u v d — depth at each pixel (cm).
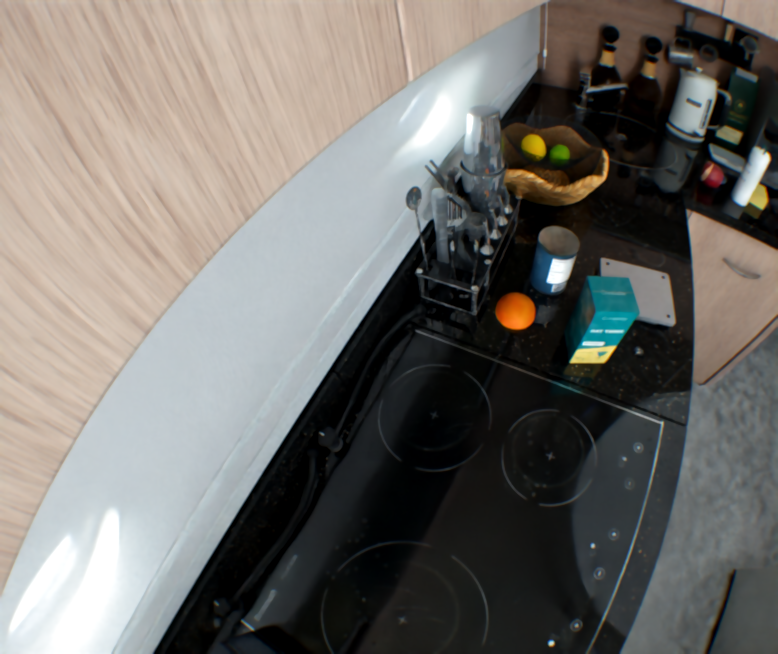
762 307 78.9
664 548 95.4
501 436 50.1
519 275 66.7
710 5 45.4
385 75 8.4
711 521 94.4
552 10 93.5
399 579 40.9
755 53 57.7
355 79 7.5
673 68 84.9
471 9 11.0
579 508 41.8
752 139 73.1
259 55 5.0
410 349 60.9
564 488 43.9
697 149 86.3
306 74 6.2
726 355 103.1
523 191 74.8
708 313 96.5
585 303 47.1
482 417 52.2
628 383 50.8
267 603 40.3
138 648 27.9
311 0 5.2
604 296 43.7
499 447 49.2
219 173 5.5
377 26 7.2
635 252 65.5
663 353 52.2
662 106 99.7
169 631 32.7
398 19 7.9
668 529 98.8
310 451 50.7
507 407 52.4
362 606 39.2
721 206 69.8
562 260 54.9
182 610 34.8
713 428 115.0
